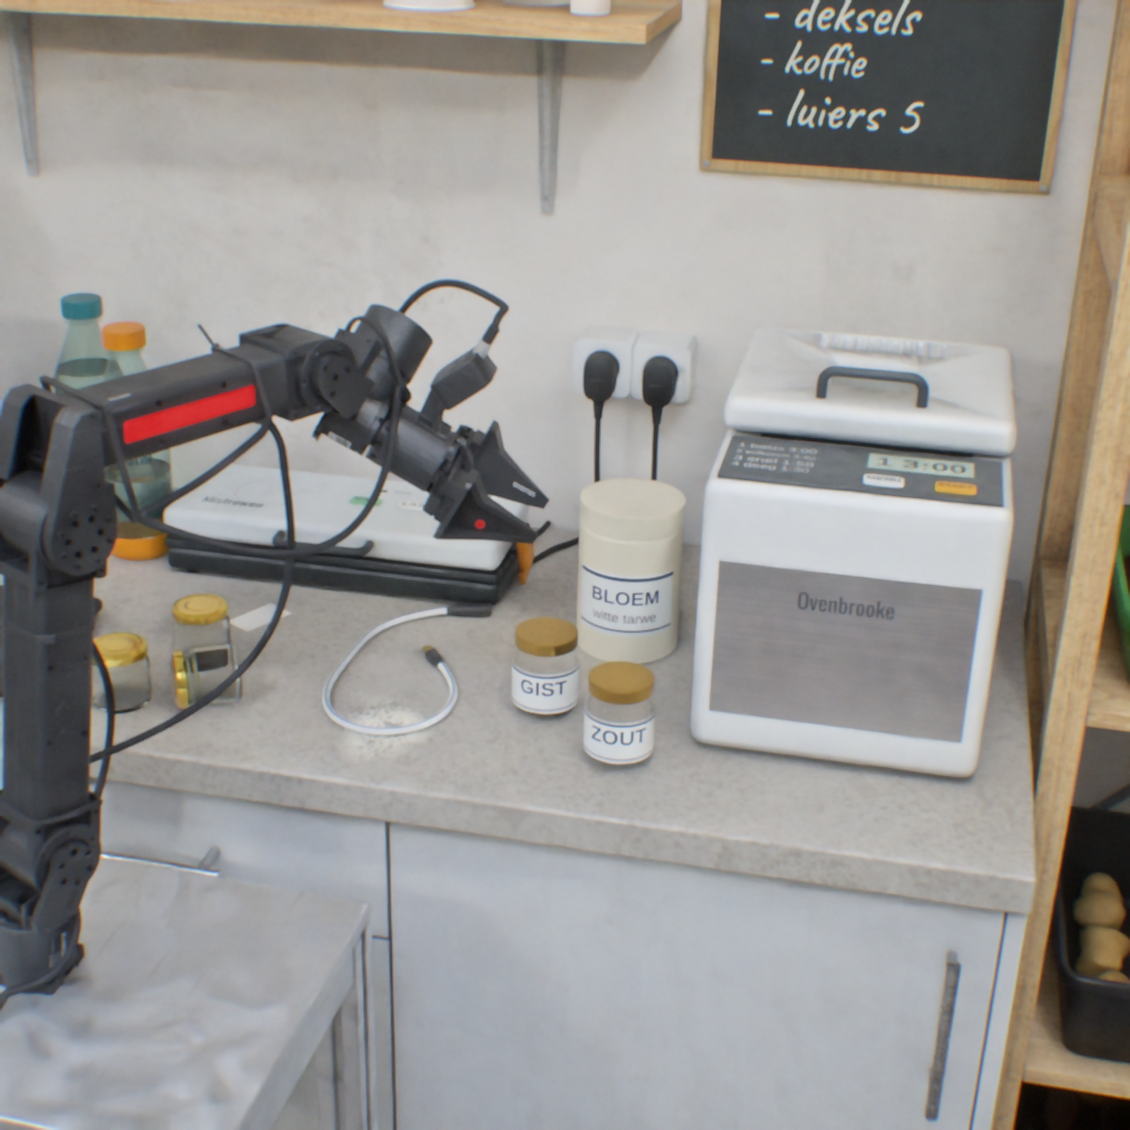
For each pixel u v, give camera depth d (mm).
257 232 1961
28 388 1210
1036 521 1898
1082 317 1738
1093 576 1488
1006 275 1795
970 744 1494
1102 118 1673
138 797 1593
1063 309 1797
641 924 1526
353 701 1636
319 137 1899
